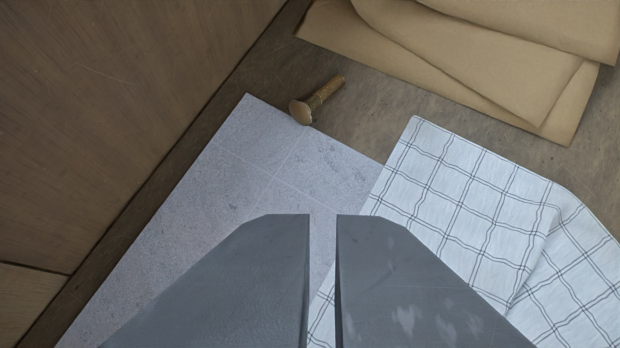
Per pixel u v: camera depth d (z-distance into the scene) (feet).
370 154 1.046
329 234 0.960
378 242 0.273
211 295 0.221
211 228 0.957
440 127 1.074
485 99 1.099
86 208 0.859
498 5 1.120
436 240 0.957
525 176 1.029
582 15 1.101
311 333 0.877
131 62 0.763
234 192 0.991
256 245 0.269
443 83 1.115
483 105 1.097
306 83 1.118
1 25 0.520
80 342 0.863
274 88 1.109
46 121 0.656
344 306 0.213
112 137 0.820
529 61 1.109
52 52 0.604
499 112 1.091
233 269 0.244
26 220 0.724
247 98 1.086
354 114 1.087
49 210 0.763
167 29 0.808
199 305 0.214
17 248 0.738
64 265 0.889
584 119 1.099
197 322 0.202
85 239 0.911
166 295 0.221
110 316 0.883
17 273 0.770
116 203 0.950
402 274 0.240
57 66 0.623
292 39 1.169
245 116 1.066
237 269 0.244
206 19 0.909
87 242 0.923
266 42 1.163
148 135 0.929
